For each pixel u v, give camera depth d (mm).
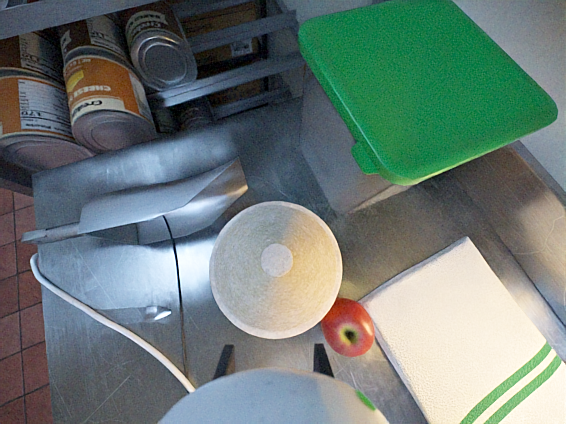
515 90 203
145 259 304
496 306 309
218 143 375
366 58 203
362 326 233
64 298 275
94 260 299
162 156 359
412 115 184
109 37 476
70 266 294
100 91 403
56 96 437
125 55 492
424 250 335
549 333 307
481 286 316
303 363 275
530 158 284
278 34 919
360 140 176
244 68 606
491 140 177
